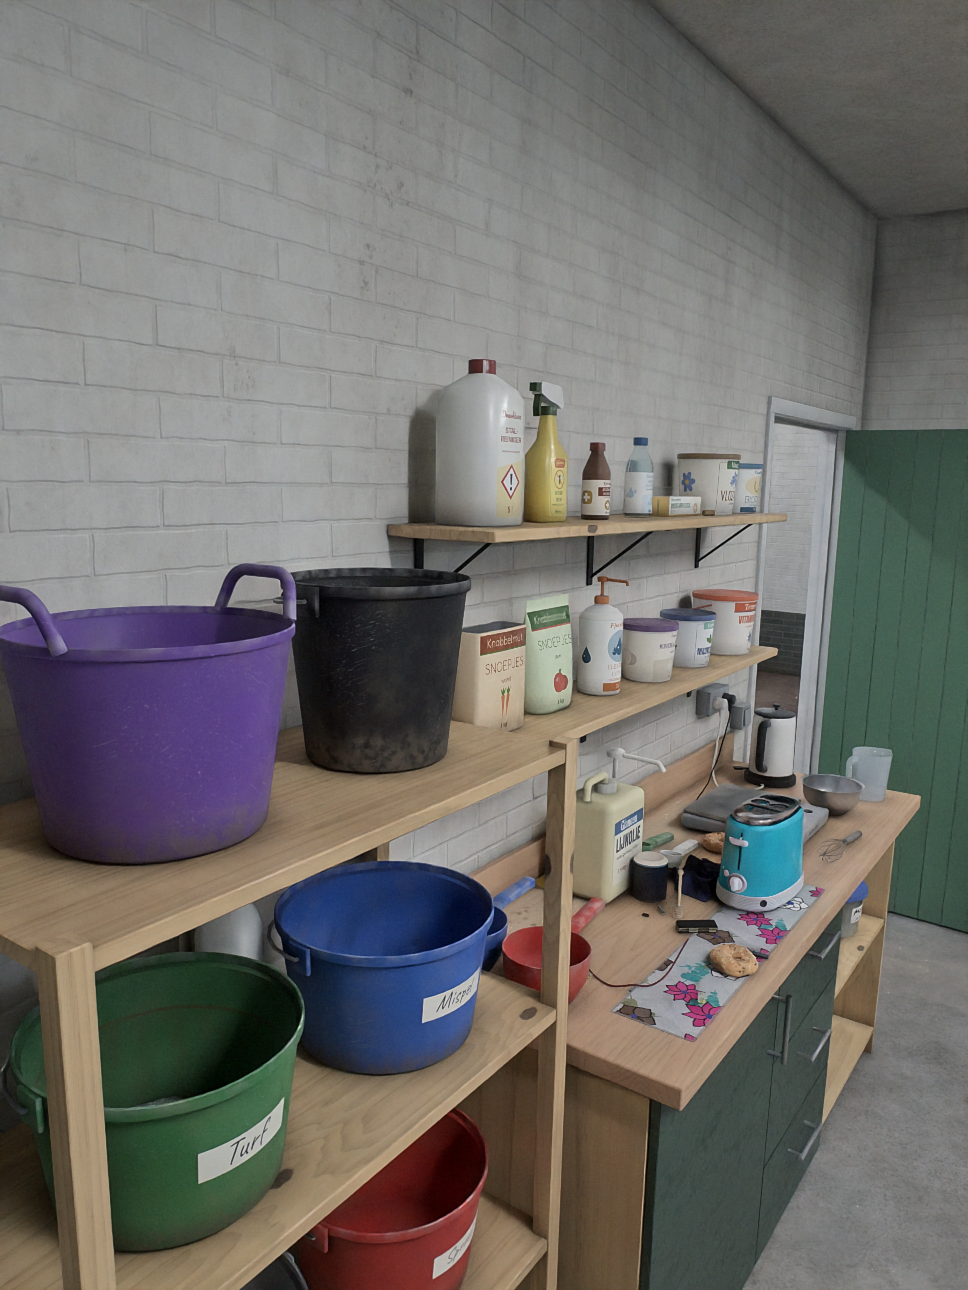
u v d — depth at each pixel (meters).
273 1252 1.041
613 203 2.220
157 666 0.921
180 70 1.258
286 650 1.058
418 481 1.763
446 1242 1.411
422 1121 1.250
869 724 4.095
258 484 1.454
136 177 1.226
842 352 3.836
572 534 1.773
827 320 3.629
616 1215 1.611
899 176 3.460
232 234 1.359
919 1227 2.374
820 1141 2.688
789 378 3.353
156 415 1.294
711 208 2.662
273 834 1.081
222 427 1.387
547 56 1.935
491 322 1.888
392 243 1.631
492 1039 1.435
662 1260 1.631
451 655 1.328
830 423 3.778
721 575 3.045
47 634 0.891
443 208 1.728
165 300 1.284
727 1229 1.931
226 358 1.377
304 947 1.302
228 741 0.989
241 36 1.330
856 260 3.850
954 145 3.126
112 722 0.929
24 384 1.140
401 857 1.856
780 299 3.190
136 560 1.296
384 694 1.271
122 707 0.925
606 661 2.148
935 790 3.963
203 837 1.001
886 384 4.114
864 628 4.056
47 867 0.976
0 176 1.087
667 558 2.695
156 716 0.936
